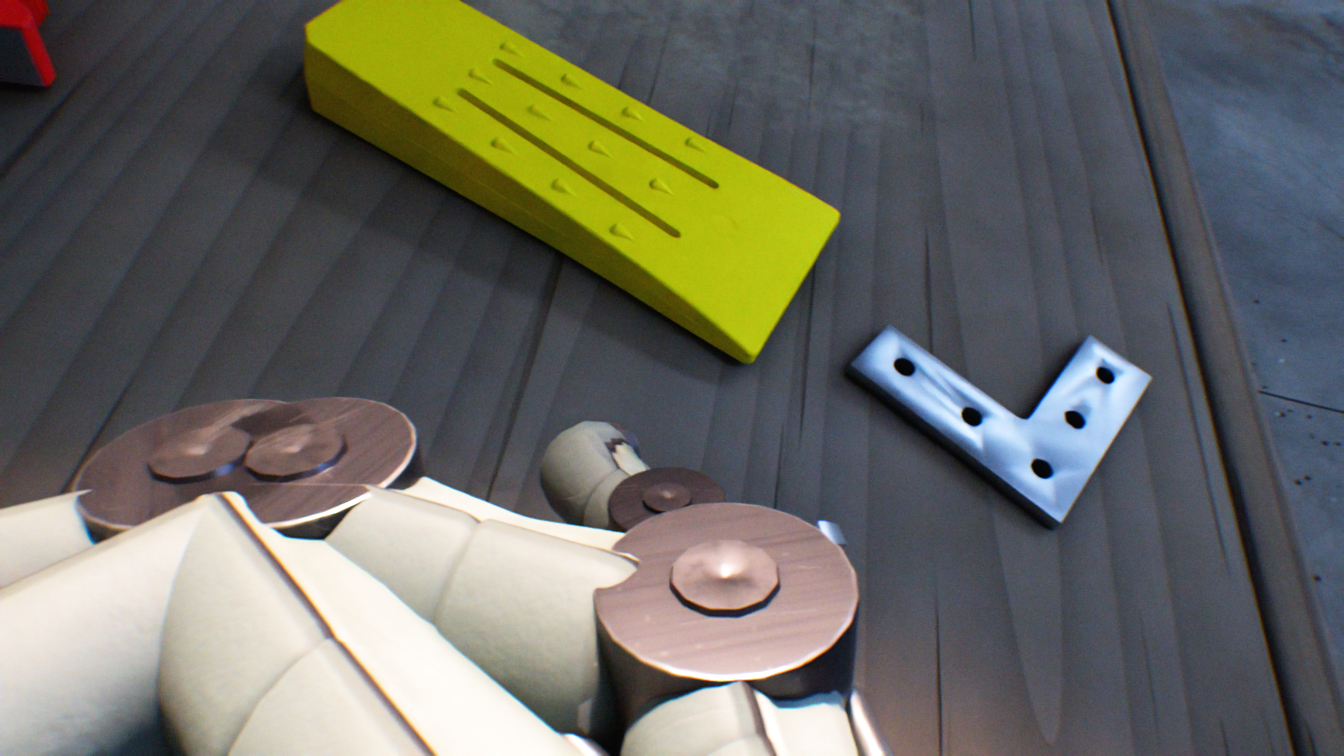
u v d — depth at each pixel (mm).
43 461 181
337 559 62
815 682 52
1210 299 276
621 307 231
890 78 311
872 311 246
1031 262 270
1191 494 230
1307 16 2378
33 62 229
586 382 216
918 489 216
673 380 221
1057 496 216
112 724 55
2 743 52
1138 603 208
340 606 57
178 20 264
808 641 52
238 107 248
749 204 246
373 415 74
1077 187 295
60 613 55
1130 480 229
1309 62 2234
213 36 262
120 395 193
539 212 231
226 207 227
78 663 55
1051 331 254
